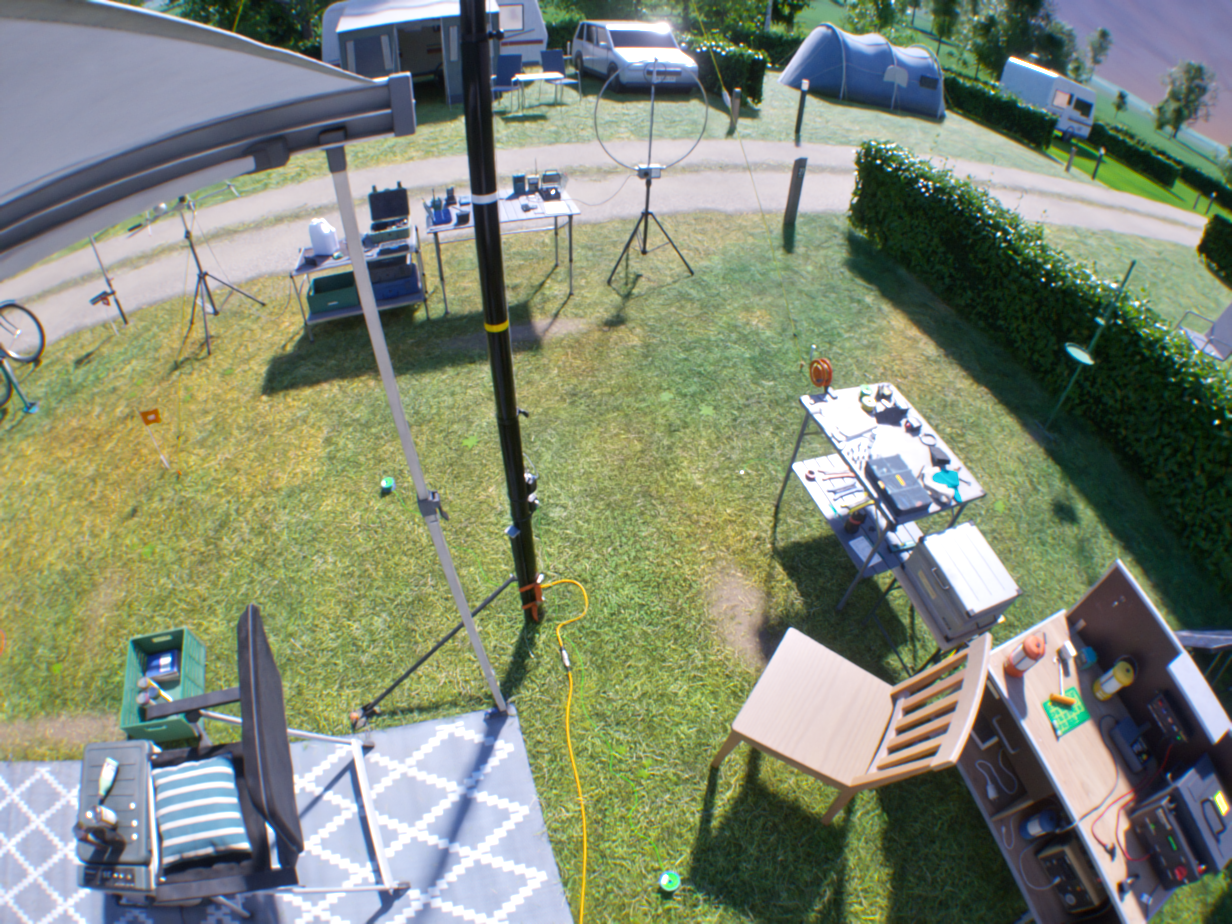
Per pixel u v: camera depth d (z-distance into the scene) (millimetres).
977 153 10487
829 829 1878
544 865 1780
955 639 1982
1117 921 1027
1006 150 11716
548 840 1848
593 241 5232
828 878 1734
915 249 4874
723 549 2829
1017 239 3896
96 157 387
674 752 2118
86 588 2359
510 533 2017
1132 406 3092
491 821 1882
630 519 2941
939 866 1734
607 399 3596
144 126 255
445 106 9995
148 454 3088
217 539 2691
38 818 1456
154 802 1326
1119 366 3138
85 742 1786
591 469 3167
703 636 2490
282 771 1167
